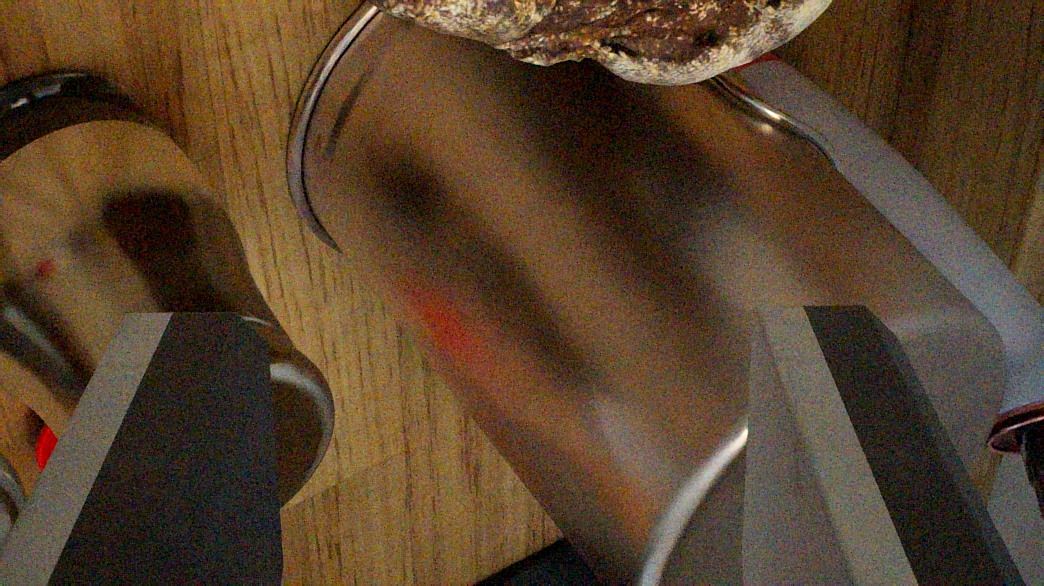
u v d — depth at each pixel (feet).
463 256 1.455
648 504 1.332
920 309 1.341
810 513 0.359
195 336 0.424
